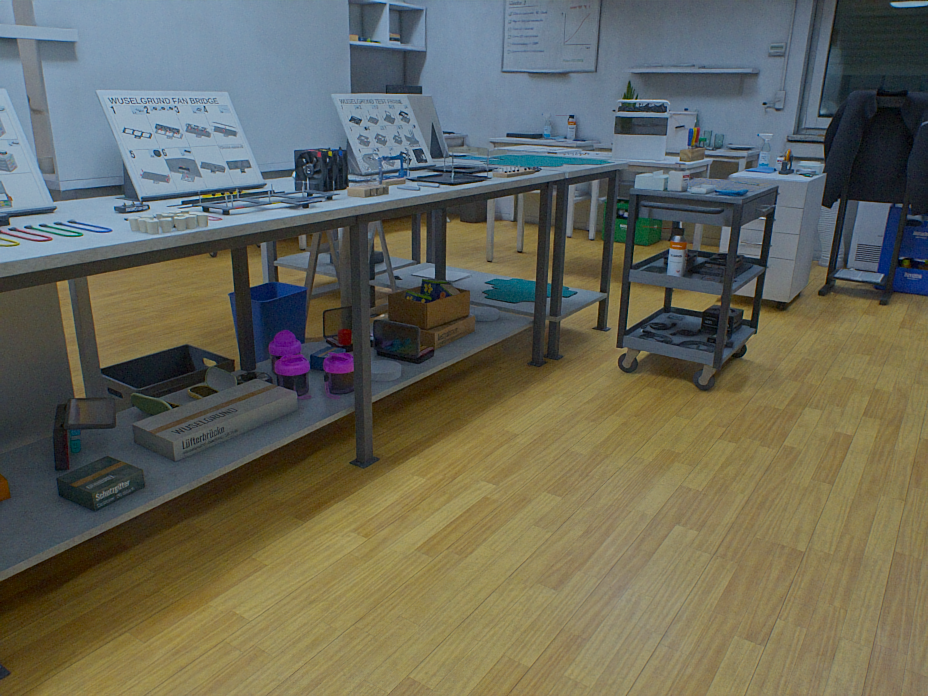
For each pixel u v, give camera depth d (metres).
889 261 4.714
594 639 1.664
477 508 2.180
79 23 2.026
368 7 6.690
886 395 3.077
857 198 4.609
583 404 2.928
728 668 1.588
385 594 1.799
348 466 2.408
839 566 1.943
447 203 2.528
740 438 2.662
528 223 6.995
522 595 1.806
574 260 5.471
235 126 2.373
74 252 1.446
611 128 6.339
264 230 1.828
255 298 3.317
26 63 5.462
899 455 2.558
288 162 2.733
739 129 5.769
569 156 4.782
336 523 2.090
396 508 2.171
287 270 4.996
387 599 1.782
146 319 3.886
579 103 6.443
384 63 7.119
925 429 2.765
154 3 2.191
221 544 1.984
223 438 2.115
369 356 2.326
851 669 1.592
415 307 2.903
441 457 2.480
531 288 3.827
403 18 7.147
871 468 2.464
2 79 1.896
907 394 3.092
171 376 2.974
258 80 2.551
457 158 3.593
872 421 2.825
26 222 1.724
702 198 2.853
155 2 2.193
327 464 2.419
